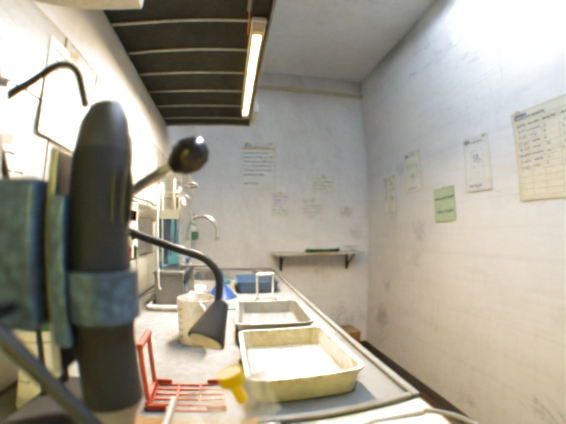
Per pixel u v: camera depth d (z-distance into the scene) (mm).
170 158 215
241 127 2610
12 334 111
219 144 2568
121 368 147
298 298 1120
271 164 2637
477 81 1281
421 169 1915
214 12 644
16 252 124
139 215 919
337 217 2720
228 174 2568
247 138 2614
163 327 719
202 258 311
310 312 915
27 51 362
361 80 2793
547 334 915
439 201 1722
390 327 2271
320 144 2731
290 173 2665
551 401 903
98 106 152
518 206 1090
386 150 2406
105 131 150
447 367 1500
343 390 403
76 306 135
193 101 1219
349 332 2456
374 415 337
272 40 2140
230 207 2557
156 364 492
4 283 122
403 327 2075
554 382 892
